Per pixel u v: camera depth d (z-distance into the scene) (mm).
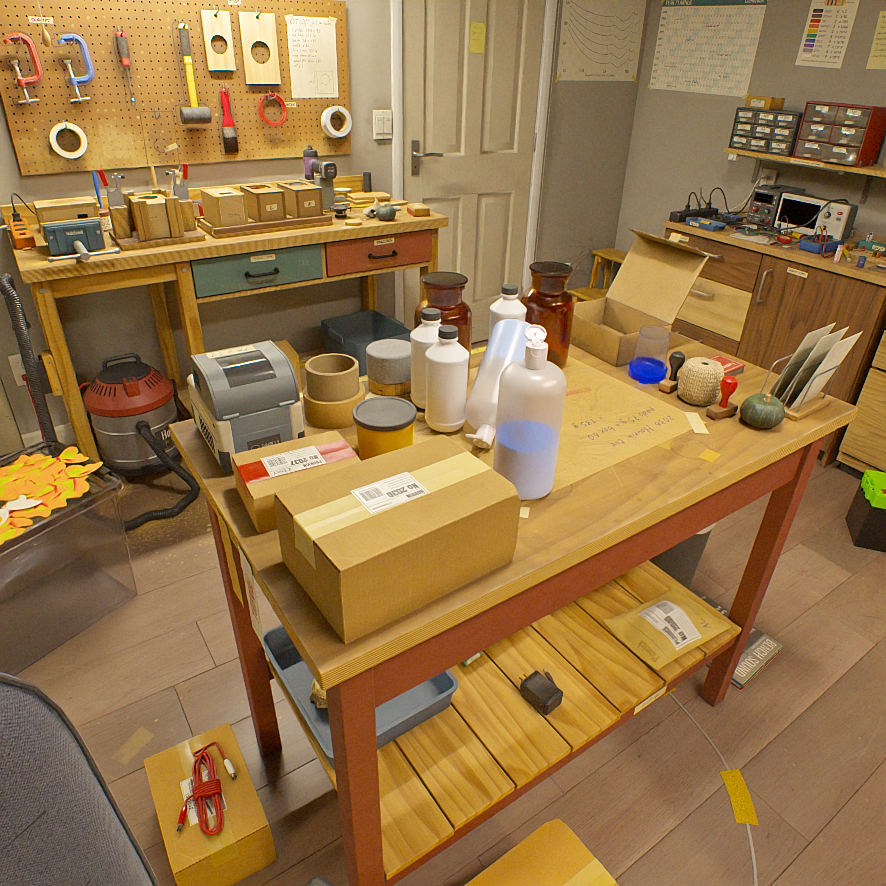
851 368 2398
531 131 3233
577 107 3328
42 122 2074
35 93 2030
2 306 2260
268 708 1394
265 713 1396
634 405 1169
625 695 1300
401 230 2333
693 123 3294
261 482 827
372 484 748
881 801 1402
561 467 984
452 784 1128
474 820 1102
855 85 2634
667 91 3365
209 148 2402
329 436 931
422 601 723
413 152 2912
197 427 1056
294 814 1353
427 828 1060
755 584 1407
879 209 2692
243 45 2301
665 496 926
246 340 2854
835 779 1448
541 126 3236
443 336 986
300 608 718
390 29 2613
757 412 1085
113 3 2041
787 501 1289
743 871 1273
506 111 3104
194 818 1202
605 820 1361
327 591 670
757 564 1389
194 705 1576
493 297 3583
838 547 2176
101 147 2202
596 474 971
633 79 3456
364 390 1085
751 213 2891
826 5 2634
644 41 3387
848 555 2140
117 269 1851
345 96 2606
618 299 1461
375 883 977
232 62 2303
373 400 977
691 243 2825
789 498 1284
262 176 2584
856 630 1849
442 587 734
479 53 2886
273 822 1337
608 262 3869
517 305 1189
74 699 1574
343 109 2563
